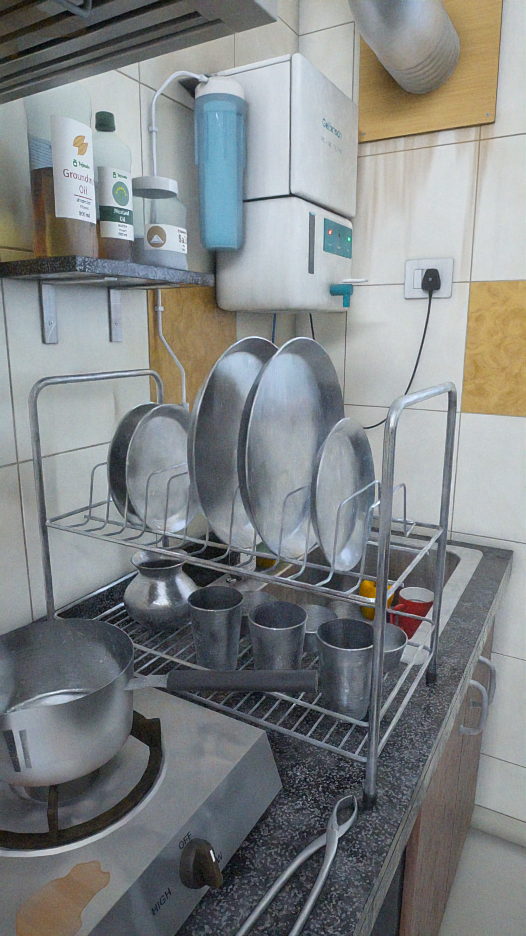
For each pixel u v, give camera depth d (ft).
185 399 3.623
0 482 2.706
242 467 2.099
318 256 3.868
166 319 3.605
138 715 2.114
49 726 1.582
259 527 2.346
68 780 1.653
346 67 4.470
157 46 1.691
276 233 3.646
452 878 4.349
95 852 1.567
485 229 4.209
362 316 4.795
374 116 4.401
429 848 3.173
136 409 2.794
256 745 2.007
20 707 1.991
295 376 2.514
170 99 3.408
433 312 4.507
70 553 3.135
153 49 1.710
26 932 1.347
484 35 3.932
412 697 2.705
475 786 4.980
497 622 4.719
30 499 2.866
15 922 1.370
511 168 4.049
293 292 3.681
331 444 2.361
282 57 3.408
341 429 2.410
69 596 3.162
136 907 1.470
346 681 2.202
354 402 4.975
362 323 4.807
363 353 4.852
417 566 4.650
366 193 4.585
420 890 3.088
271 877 1.798
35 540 2.921
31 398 2.576
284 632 2.314
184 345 3.790
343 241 4.181
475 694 4.142
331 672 2.218
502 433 4.424
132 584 2.974
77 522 3.154
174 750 1.963
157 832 1.634
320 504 2.280
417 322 4.582
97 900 1.430
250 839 1.937
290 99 3.449
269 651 2.347
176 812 1.705
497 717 4.871
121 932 1.418
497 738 4.906
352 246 4.723
